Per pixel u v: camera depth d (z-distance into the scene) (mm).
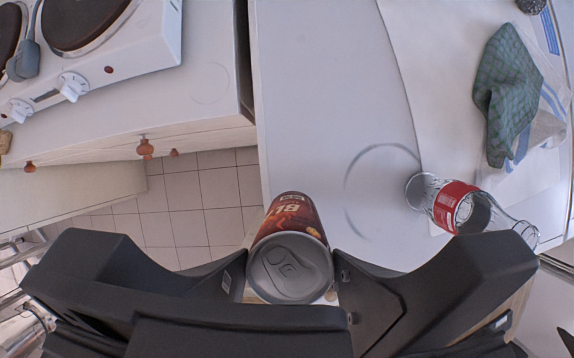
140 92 262
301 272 132
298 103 265
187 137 457
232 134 507
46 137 268
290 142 271
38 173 489
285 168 274
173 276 55
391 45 255
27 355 410
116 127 267
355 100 264
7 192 378
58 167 571
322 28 254
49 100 232
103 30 184
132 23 192
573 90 251
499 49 230
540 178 270
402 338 53
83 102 262
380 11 247
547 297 847
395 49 253
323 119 267
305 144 271
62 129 267
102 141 320
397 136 269
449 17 244
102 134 268
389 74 260
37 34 189
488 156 260
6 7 164
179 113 265
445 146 267
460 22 245
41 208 492
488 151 254
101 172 790
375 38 254
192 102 264
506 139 229
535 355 859
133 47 200
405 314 54
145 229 1169
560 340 682
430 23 247
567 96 242
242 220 1156
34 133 267
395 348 56
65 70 198
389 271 82
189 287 64
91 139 269
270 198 278
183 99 263
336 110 266
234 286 111
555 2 228
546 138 227
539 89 246
